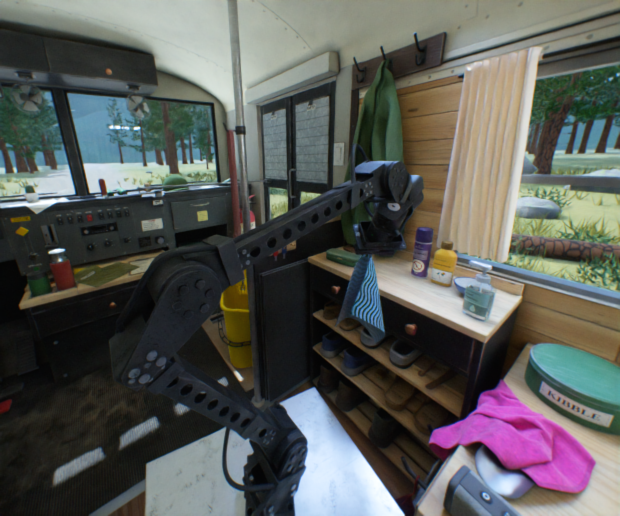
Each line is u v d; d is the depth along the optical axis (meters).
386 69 0.990
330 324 1.164
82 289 1.348
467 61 0.823
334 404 1.263
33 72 1.395
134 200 1.667
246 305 1.849
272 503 0.421
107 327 1.517
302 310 1.281
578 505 0.445
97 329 1.489
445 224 0.935
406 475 0.955
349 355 1.112
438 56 0.872
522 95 0.708
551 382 0.607
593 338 0.710
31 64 1.362
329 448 0.585
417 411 0.925
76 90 1.715
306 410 0.674
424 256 0.923
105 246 1.619
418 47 0.882
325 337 1.263
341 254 1.094
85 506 0.916
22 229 1.358
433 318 0.747
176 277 0.250
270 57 1.439
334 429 0.625
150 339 0.245
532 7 0.692
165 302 0.247
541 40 0.687
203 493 0.513
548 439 0.517
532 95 0.695
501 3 0.738
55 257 1.300
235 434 0.621
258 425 0.394
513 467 0.489
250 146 2.044
